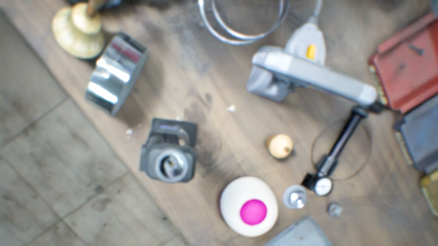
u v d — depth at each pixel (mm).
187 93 661
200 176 717
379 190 788
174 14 614
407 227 832
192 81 655
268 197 686
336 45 671
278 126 707
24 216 1549
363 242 828
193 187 723
